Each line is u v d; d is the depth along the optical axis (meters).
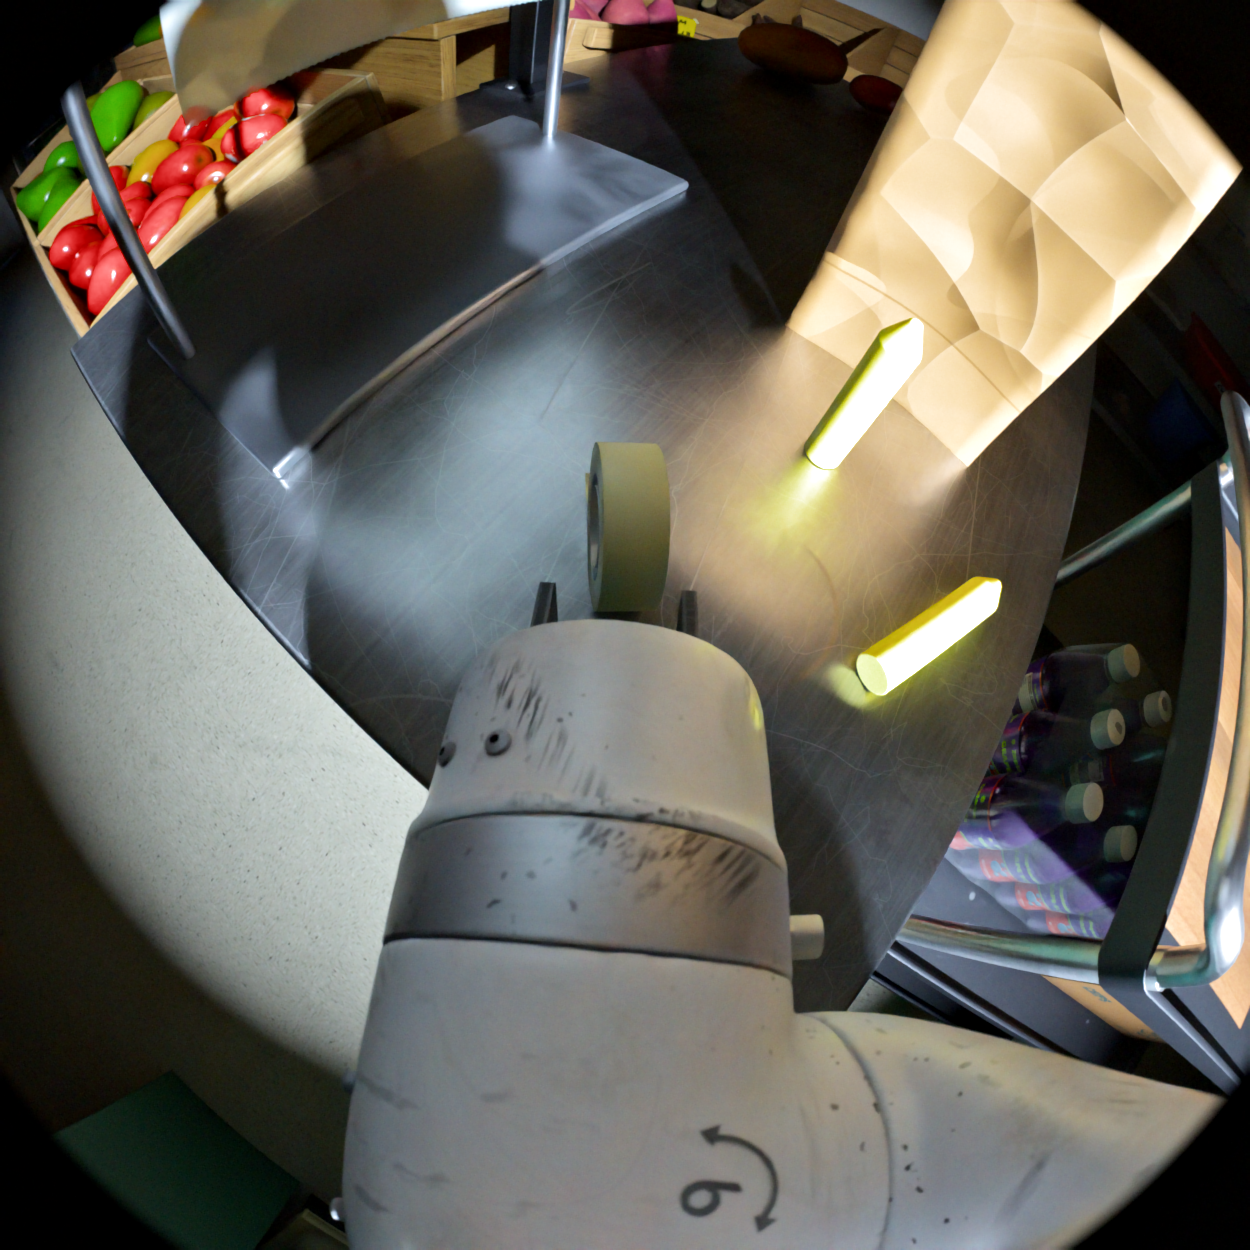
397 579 0.207
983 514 0.253
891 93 0.389
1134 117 0.073
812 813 0.200
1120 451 1.547
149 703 0.922
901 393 0.261
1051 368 0.187
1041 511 0.262
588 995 0.065
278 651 0.998
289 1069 0.750
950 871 0.534
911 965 0.478
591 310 0.258
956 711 0.219
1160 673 1.276
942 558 0.241
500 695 0.120
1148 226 0.104
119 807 0.845
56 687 0.882
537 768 0.104
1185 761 0.218
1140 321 1.029
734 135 0.346
